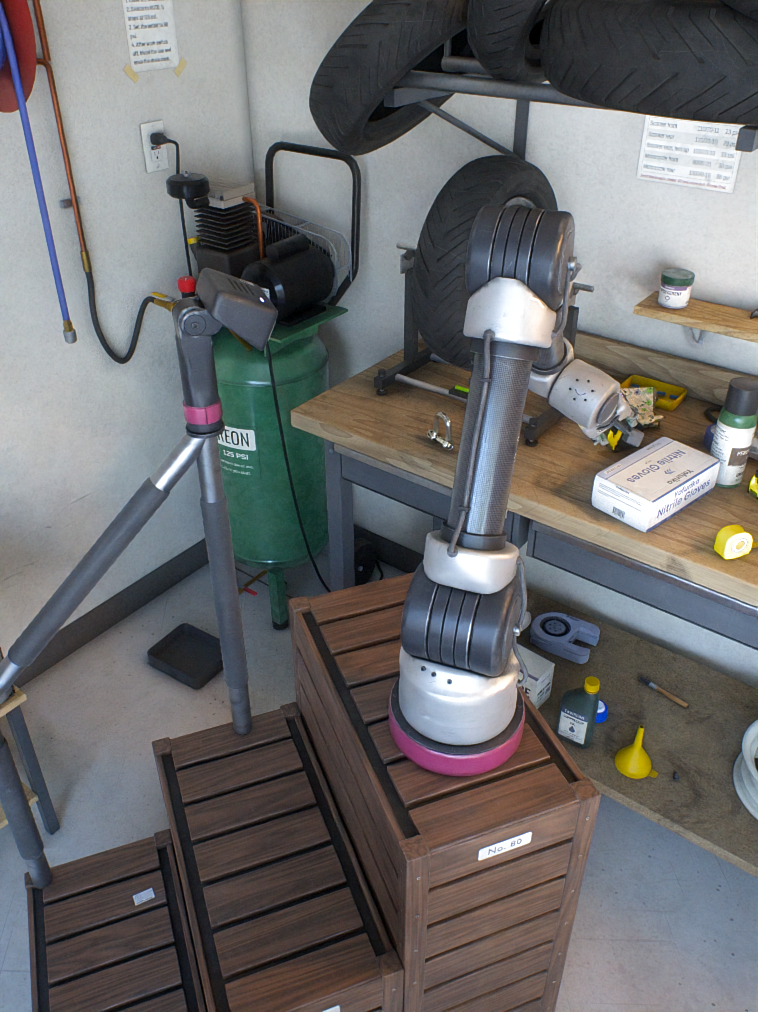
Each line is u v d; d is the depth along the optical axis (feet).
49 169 6.444
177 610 8.765
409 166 7.002
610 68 3.639
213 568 4.117
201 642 8.357
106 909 4.711
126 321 7.474
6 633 7.566
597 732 6.571
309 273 6.899
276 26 7.189
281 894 3.969
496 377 3.141
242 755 4.636
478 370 3.183
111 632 8.495
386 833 3.513
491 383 3.150
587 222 6.291
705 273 5.935
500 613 3.245
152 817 6.727
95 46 6.410
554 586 8.059
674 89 3.488
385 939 3.800
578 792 3.516
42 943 4.585
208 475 3.829
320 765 4.659
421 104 5.236
